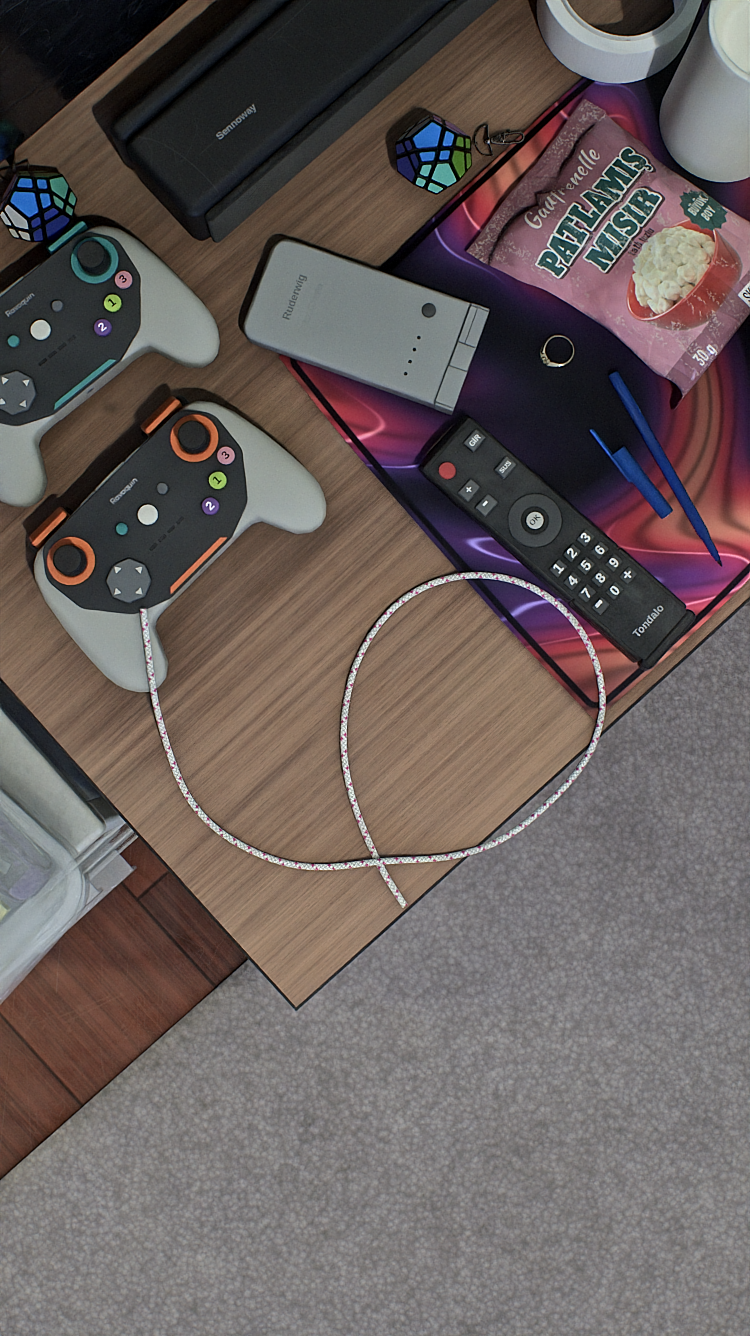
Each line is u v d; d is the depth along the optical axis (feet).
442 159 3.183
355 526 3.294
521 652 3.285
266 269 3.251
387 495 3.297
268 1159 5.534
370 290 3.247
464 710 3.281
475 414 3.292
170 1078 5.545
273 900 3.268
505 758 3.277
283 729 3.280
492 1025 5.549
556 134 3.312
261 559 3.292
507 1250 5.521
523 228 3.212
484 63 3.328
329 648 3.286
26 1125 5.561
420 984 5.555
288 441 3.301
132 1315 5.515
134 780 3.277
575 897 5.564
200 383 3.305
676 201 3.198
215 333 3.231
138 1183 5.532
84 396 3.224
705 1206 5.525
